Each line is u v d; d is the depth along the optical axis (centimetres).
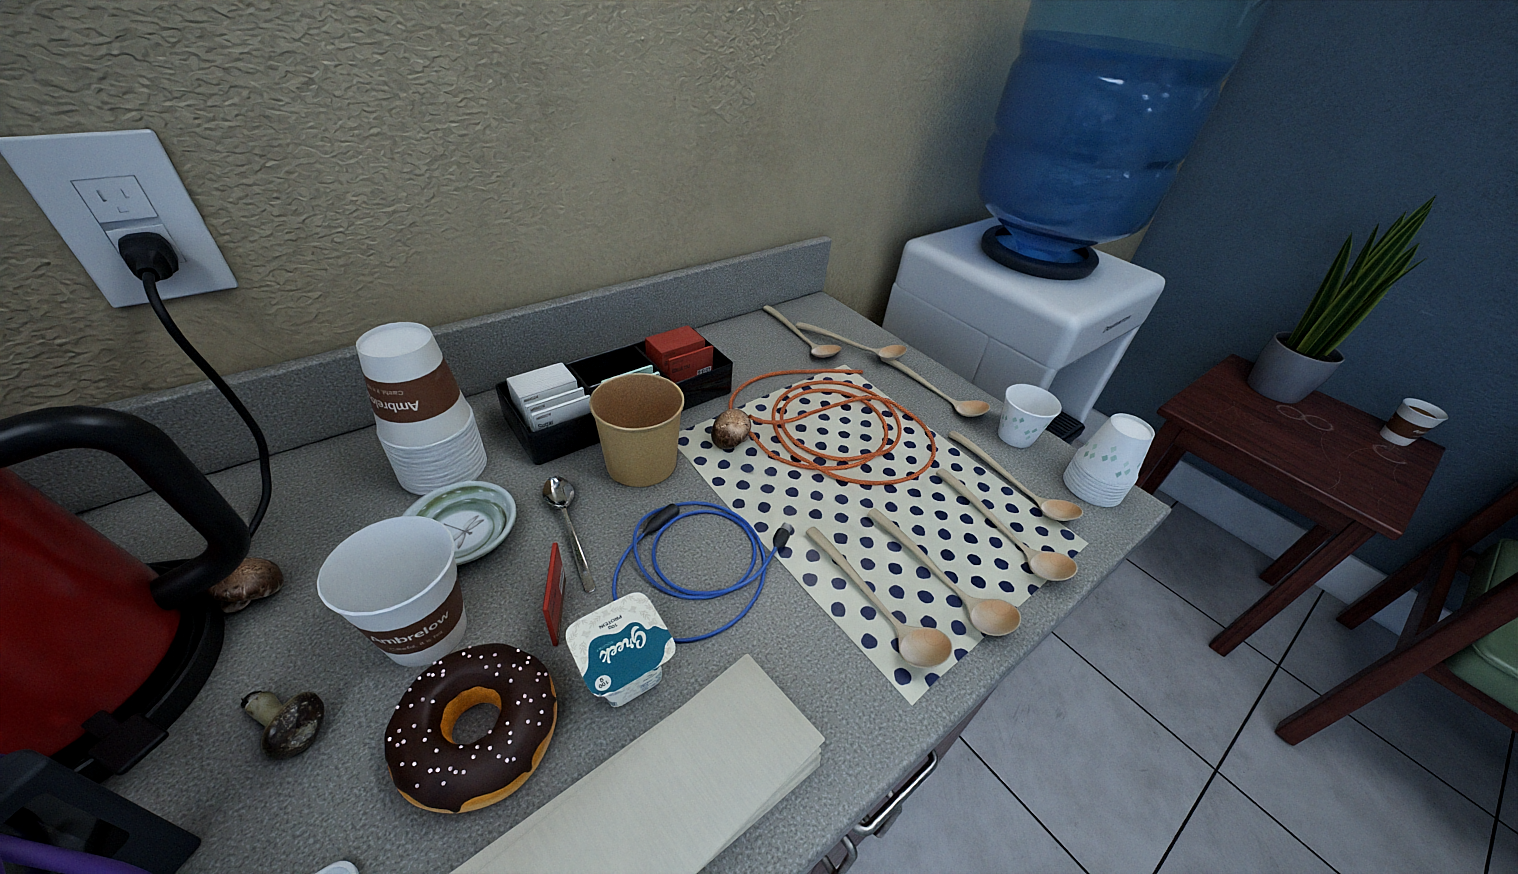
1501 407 133.2
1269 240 155.5
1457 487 143.3
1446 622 106.2
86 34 37.4
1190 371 181.3
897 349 79.6
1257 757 132.2
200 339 49.9
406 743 34.9
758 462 62.1
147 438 33.4
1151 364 189.6
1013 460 66.0
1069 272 88.2
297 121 45.9
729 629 46.8
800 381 74.4
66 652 32.9
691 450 62.6
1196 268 170.7
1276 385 143.7
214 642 41.3
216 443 53.3
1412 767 133.4
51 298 43.1
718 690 41.3
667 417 60.6
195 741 37.5
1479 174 124.4
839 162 83.8
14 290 41.7
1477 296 130.4
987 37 88.1
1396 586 149.7
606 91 58.8
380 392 47.8
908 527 56.7
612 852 33.5
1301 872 115.4
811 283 92.0
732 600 48.9
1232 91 151.2
